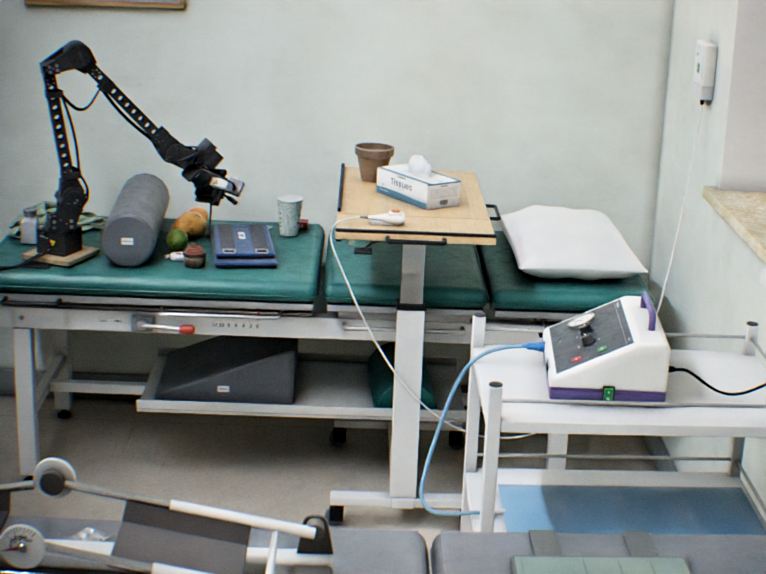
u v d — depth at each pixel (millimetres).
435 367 4449
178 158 3912
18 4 4205
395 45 4369
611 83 4473
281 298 3800
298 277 3847
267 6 4293
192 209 4215
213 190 4013
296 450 4328
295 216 4209
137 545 2103
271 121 4396
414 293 3697
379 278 3890
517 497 2899
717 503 2911
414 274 3682
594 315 2900
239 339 4253
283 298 3801
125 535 2121
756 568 2457
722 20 3810
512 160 4512
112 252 3801
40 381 4118
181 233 3977
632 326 2767
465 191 4056
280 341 4119
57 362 4278
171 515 2189
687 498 2956
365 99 4408
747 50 3693
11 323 3798
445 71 4409
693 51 4140
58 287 3723
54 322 3810
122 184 4402
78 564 2230
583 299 3889
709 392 2815
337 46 4351
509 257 4180
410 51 4379
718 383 2867
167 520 2183
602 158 4540
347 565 2371
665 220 4451
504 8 4371
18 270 3731
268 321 3874
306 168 4451
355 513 3948
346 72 4377
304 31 4327
